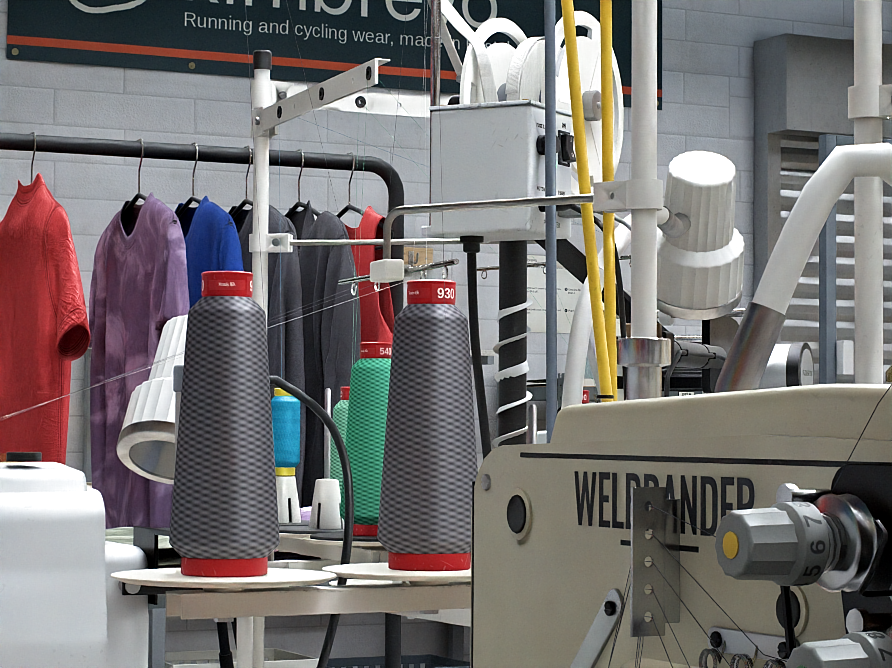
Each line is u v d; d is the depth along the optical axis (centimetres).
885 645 52.9
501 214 163.4
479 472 77.5
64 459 402.1
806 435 61.5
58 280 401.4
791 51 777.9
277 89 232.2
